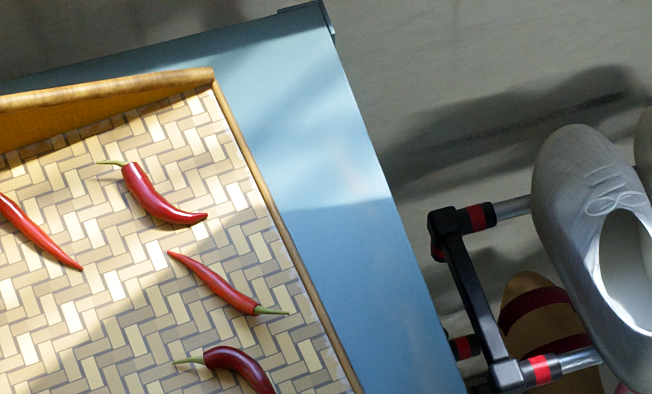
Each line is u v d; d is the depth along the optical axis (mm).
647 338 1120
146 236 912
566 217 1201
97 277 898
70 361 868
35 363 868
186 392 855
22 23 1057
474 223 1269
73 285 895
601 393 1425
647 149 1264
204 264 901
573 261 1194
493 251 1531
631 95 1366
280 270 897
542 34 1249
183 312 883
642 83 1355
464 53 1239
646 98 1378
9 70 1093
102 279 897
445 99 1285
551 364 1192
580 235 1186
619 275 1220
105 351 871
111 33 1093
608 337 1169
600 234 1241
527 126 1358
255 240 909
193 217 913
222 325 878
